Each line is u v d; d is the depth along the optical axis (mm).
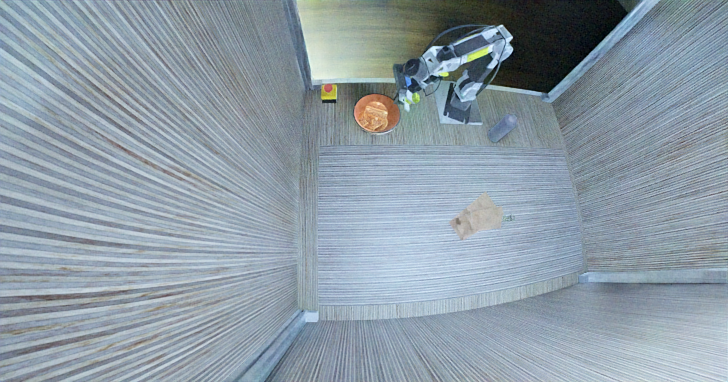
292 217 856
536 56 2191
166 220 234
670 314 254
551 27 2411
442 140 1046
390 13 2281
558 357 324
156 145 218
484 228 913
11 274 56
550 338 420
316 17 2250
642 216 584
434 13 2308
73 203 114
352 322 802
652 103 507
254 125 514
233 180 416
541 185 989
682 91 370
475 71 853
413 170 1001
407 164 1008
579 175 965
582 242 907
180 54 242
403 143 1038
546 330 473
